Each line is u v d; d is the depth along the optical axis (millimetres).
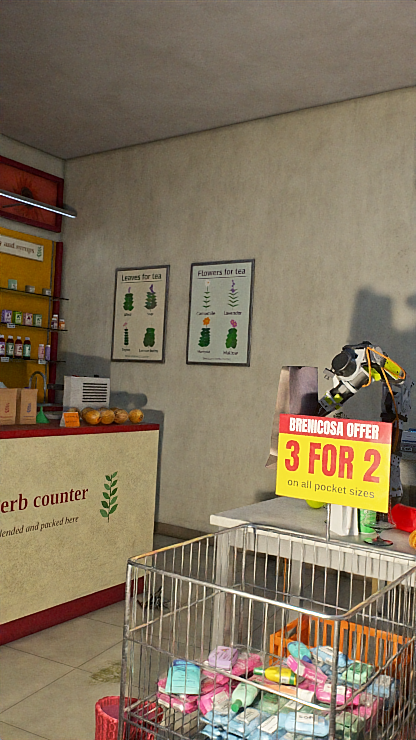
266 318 4410
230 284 4574
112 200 5272
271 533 1899
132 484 3397
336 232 4142
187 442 4747
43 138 5107
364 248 4031
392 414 2102
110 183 5292
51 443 2931
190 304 4763
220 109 4380
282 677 1438
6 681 2451
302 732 1233
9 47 3683
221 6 3167
